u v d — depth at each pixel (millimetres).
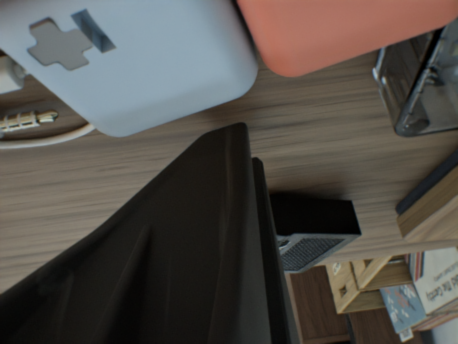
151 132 117
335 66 103
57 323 87
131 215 101
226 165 101
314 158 140
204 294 79
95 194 143
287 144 130
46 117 100
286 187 156
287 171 145
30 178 129
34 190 136
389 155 144
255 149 131
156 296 83
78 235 170
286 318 93
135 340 76
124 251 94
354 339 1834
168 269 86
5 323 86
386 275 1384
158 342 76
